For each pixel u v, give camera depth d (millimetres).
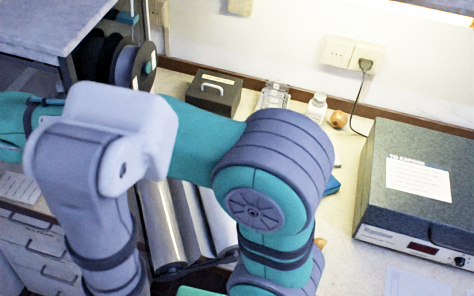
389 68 1257
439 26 1129
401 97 1316
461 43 1145
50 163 230
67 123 249
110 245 284
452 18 916
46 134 234
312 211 381
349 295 993
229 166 387
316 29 1234
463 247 990
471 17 893
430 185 1023
